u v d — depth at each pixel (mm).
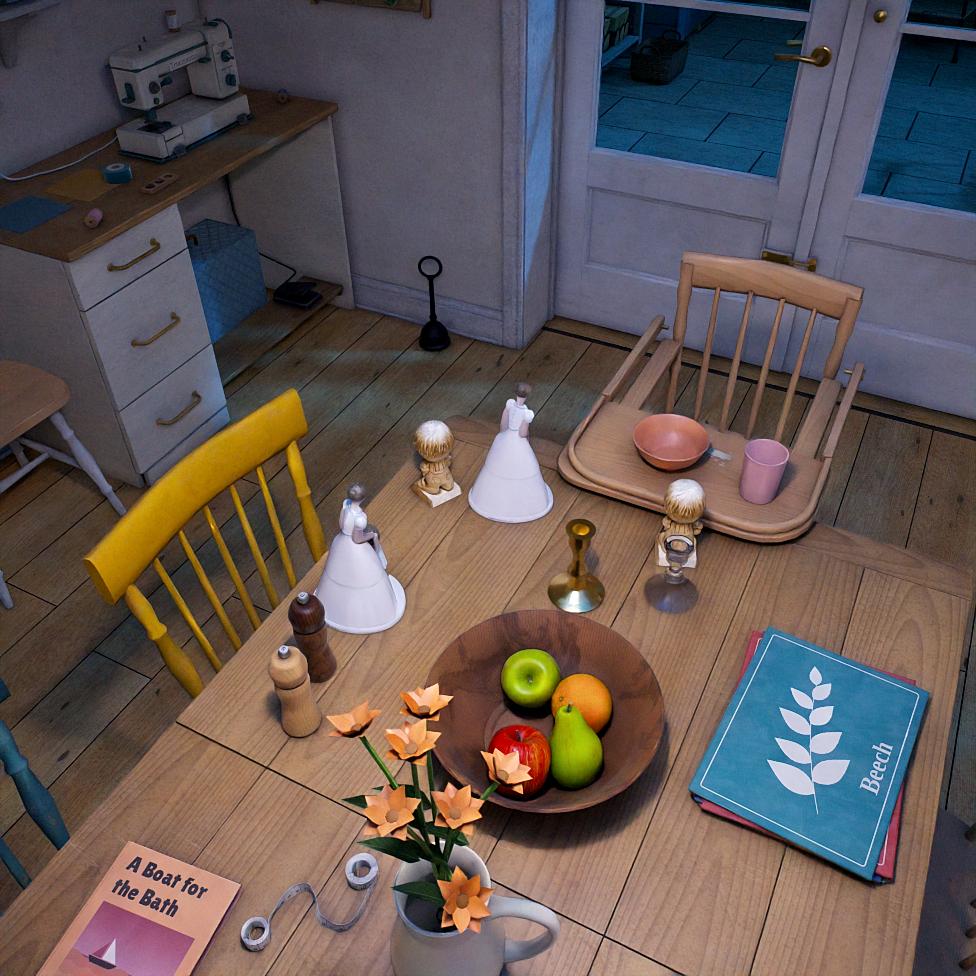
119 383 2444
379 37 2742
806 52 2444
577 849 1048
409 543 1426
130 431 2534
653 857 1039
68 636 2258
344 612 1279
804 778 1085
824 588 1342
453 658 1158
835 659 1216
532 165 2811
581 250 3135
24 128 2549
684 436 1533
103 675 2167
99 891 1004
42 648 2231
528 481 1428
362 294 3385
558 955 960
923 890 1005
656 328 1809
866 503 2576
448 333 3284
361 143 3003
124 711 2089
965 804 1884
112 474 2698
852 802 1061
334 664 1234
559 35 2691
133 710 2091
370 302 3390
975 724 2027
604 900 1003
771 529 1380
